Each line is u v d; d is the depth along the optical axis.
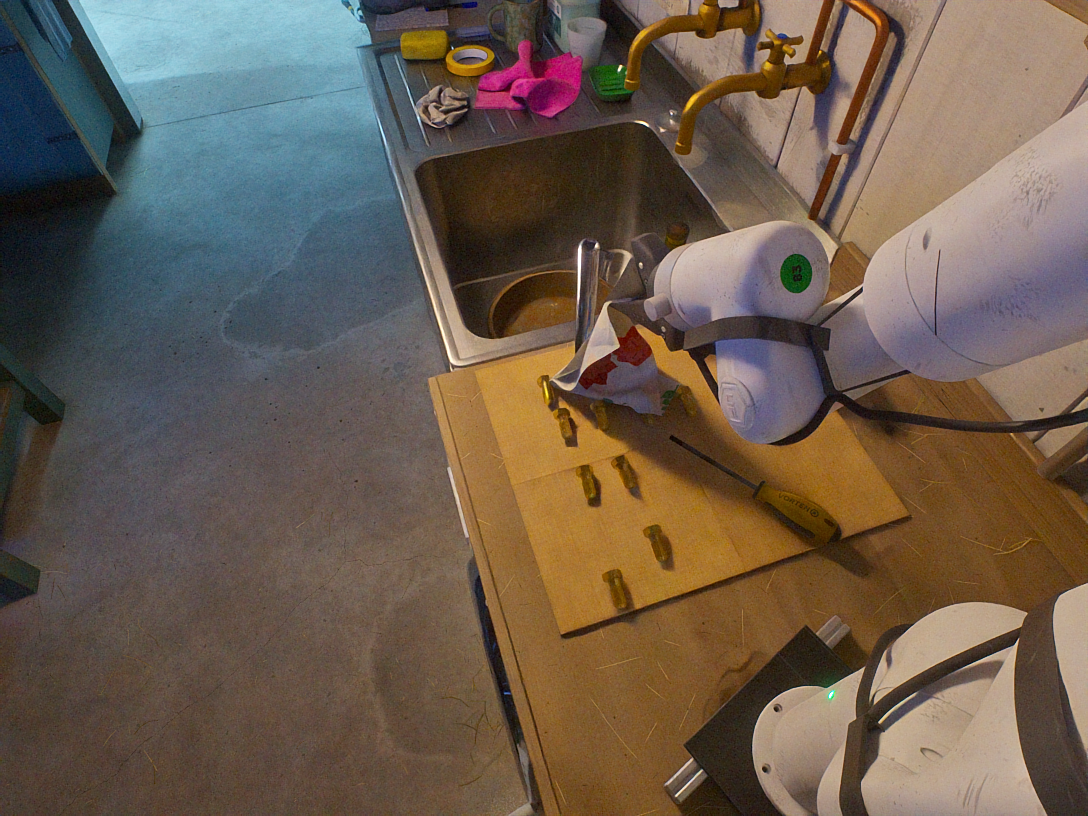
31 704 1.449
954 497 0.746
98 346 2.111
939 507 0.739
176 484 1.796
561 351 0.879
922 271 0.276
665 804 0.568
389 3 1.556
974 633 0.334
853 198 0.893
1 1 2.027
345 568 1.647
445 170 1.206
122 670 1.496
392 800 1.339
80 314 2.202
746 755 0.567
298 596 1.603
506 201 1.304
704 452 0.781
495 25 1.497
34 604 1.591
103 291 2.269
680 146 0.908
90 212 2.546
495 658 0.880
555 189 1.319
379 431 1.897
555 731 0.605
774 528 0.721
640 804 0.568
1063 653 0.236
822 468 0.766
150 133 2.889
